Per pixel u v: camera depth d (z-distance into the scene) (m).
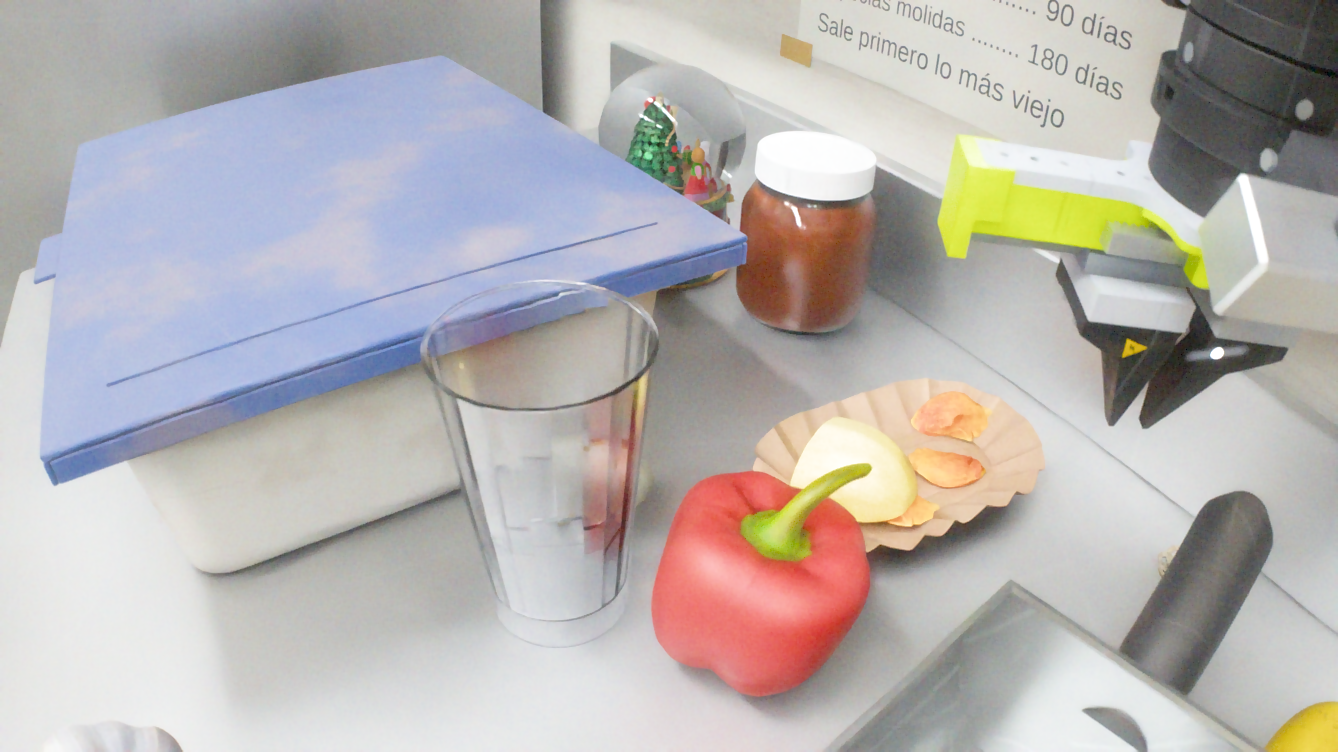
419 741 0.288
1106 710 0.236
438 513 0.388
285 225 0.377
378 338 0.302
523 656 0.325
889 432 0.446
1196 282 0.220
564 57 0.942
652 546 0.378
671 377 0.485
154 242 0.364
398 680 0.310
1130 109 0.383
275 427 0.314
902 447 0.439
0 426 0.415
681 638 0.291
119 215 0.392
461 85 0.573
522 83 0.881
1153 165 0.230
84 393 0.266
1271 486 0.346
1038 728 0.263
